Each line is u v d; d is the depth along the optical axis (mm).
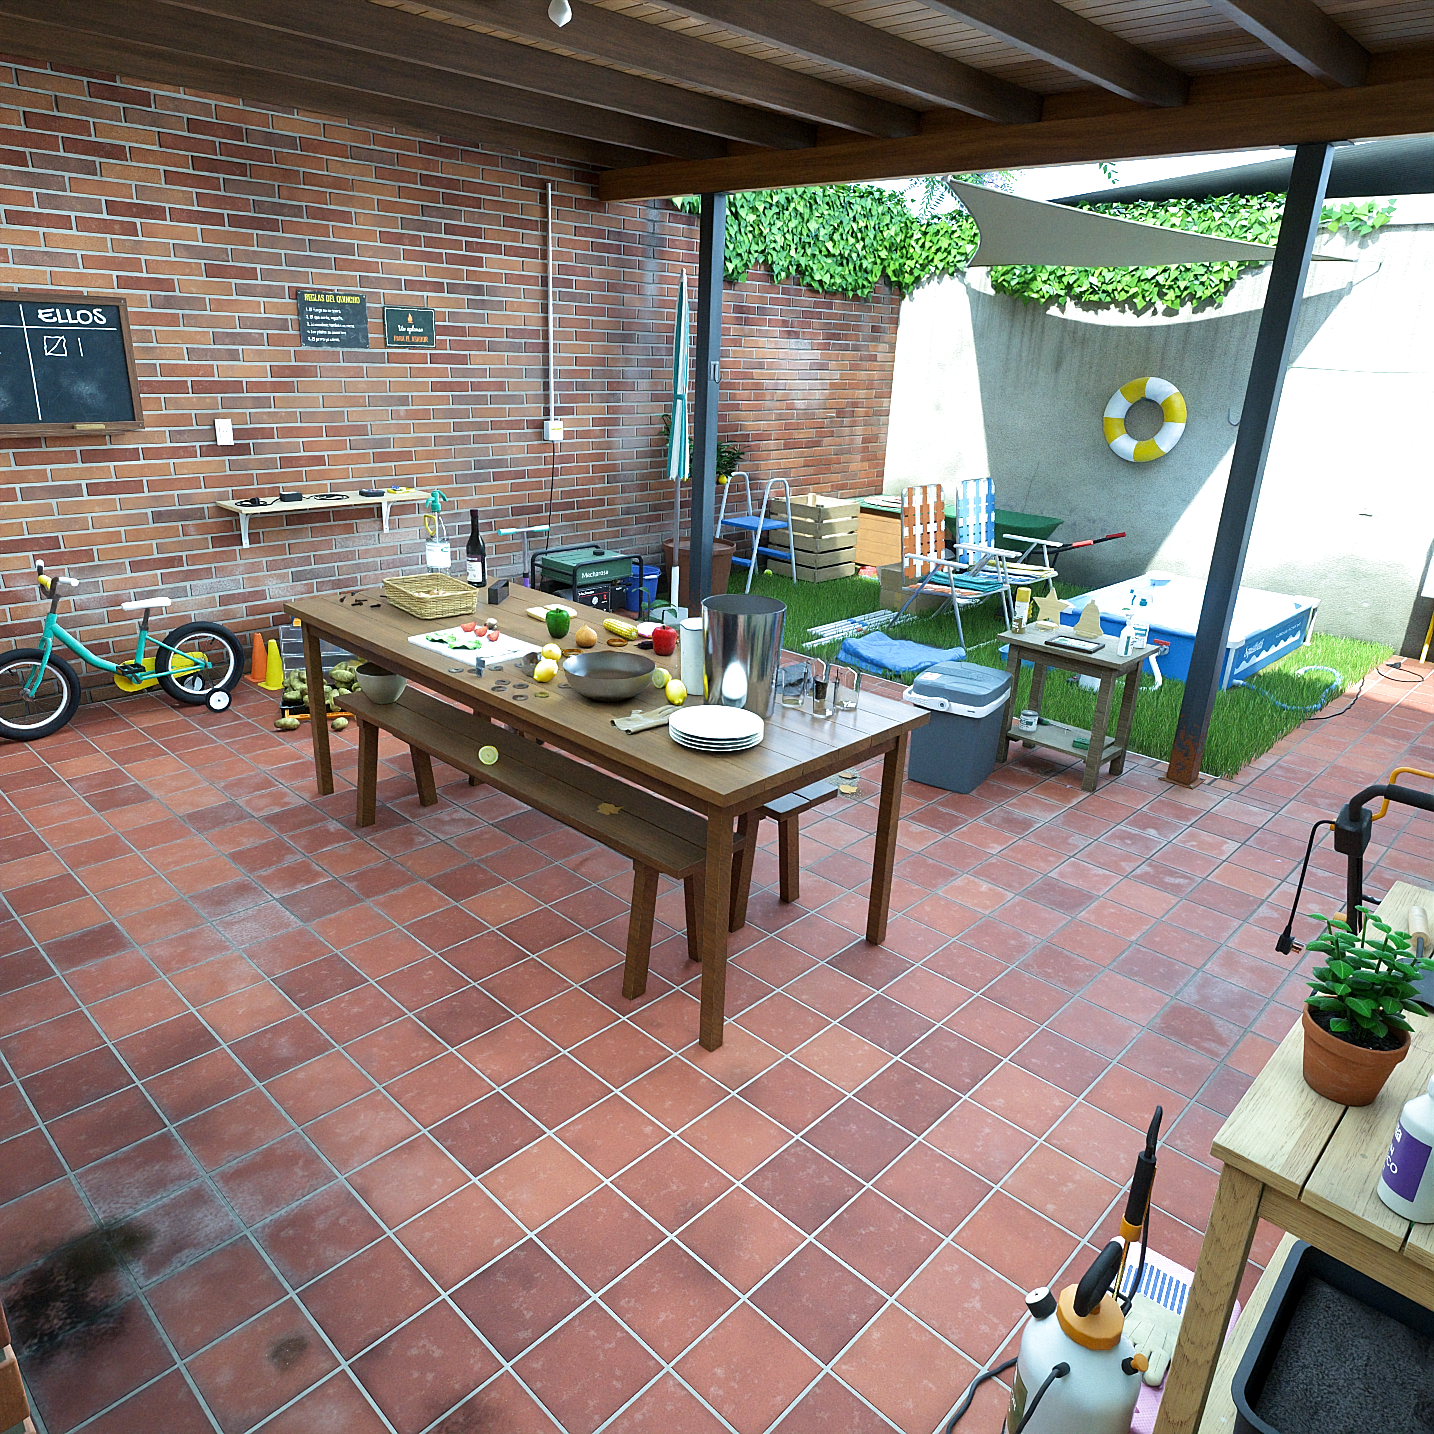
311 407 5152
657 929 3160
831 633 6377
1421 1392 1414
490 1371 1799
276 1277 1958
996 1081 2566
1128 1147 2371
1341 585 6645
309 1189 2159
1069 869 3636
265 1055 2546
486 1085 2478
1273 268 3748
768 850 3679
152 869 3376
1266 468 6795
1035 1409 1581
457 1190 2175
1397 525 6361
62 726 4406
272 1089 2435
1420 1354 1489
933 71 3821
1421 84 3353
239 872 3381
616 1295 1951
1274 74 3807
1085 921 3308
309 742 4447
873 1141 2356
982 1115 2450
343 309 5132
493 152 5498
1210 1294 1276
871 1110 2451
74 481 4497
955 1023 2780
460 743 3323
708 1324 1902
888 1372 1827
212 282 4678
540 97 4720
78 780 3993
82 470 4503
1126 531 7525
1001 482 8120
